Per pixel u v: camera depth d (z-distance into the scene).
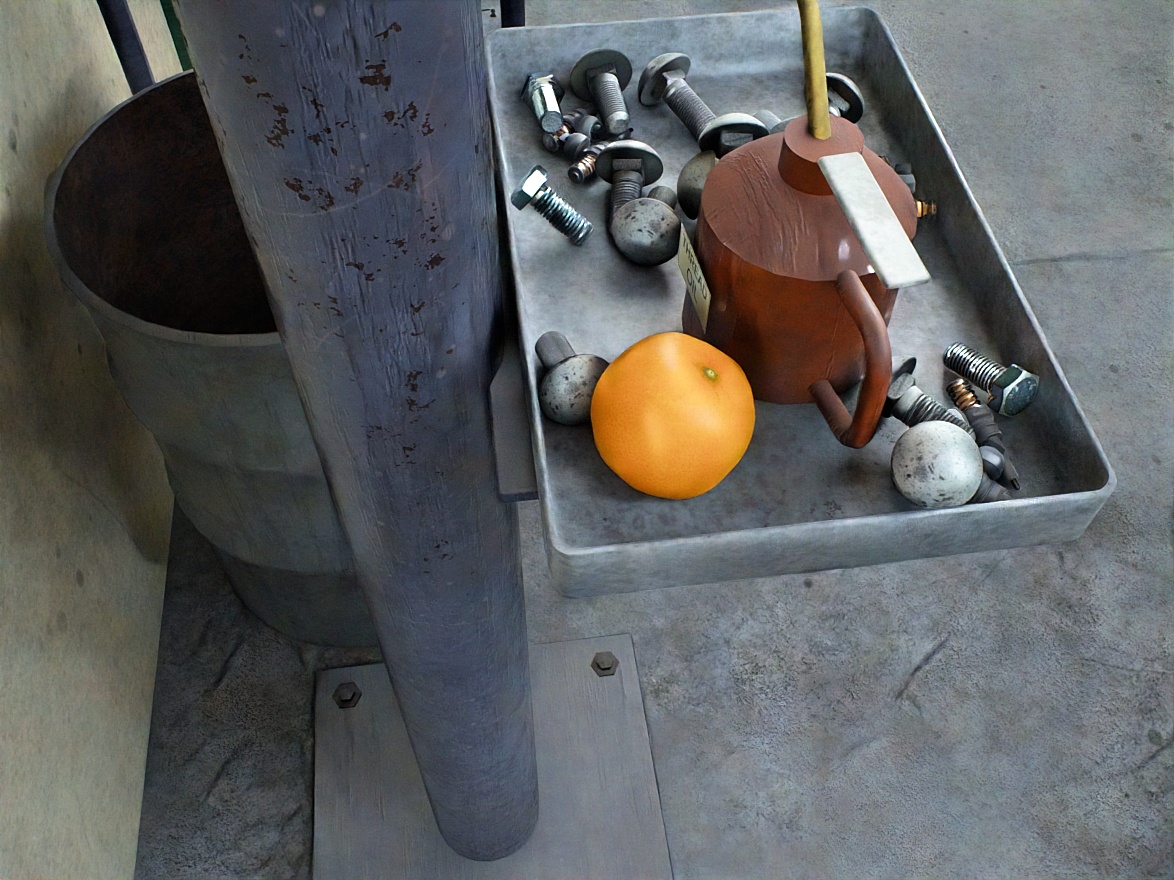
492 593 0.567
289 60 0.296
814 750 0.994
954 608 1.082
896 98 0.532
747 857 0.937
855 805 0.964
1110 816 0.962
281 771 0.975
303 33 0.290
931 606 1.083
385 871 0.914
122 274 0.871
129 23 1.009
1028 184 1.462
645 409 0.371
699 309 0.421
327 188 0.332
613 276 0.479
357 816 0.940
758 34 0.555
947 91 1.581
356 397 0.415
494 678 0.644
